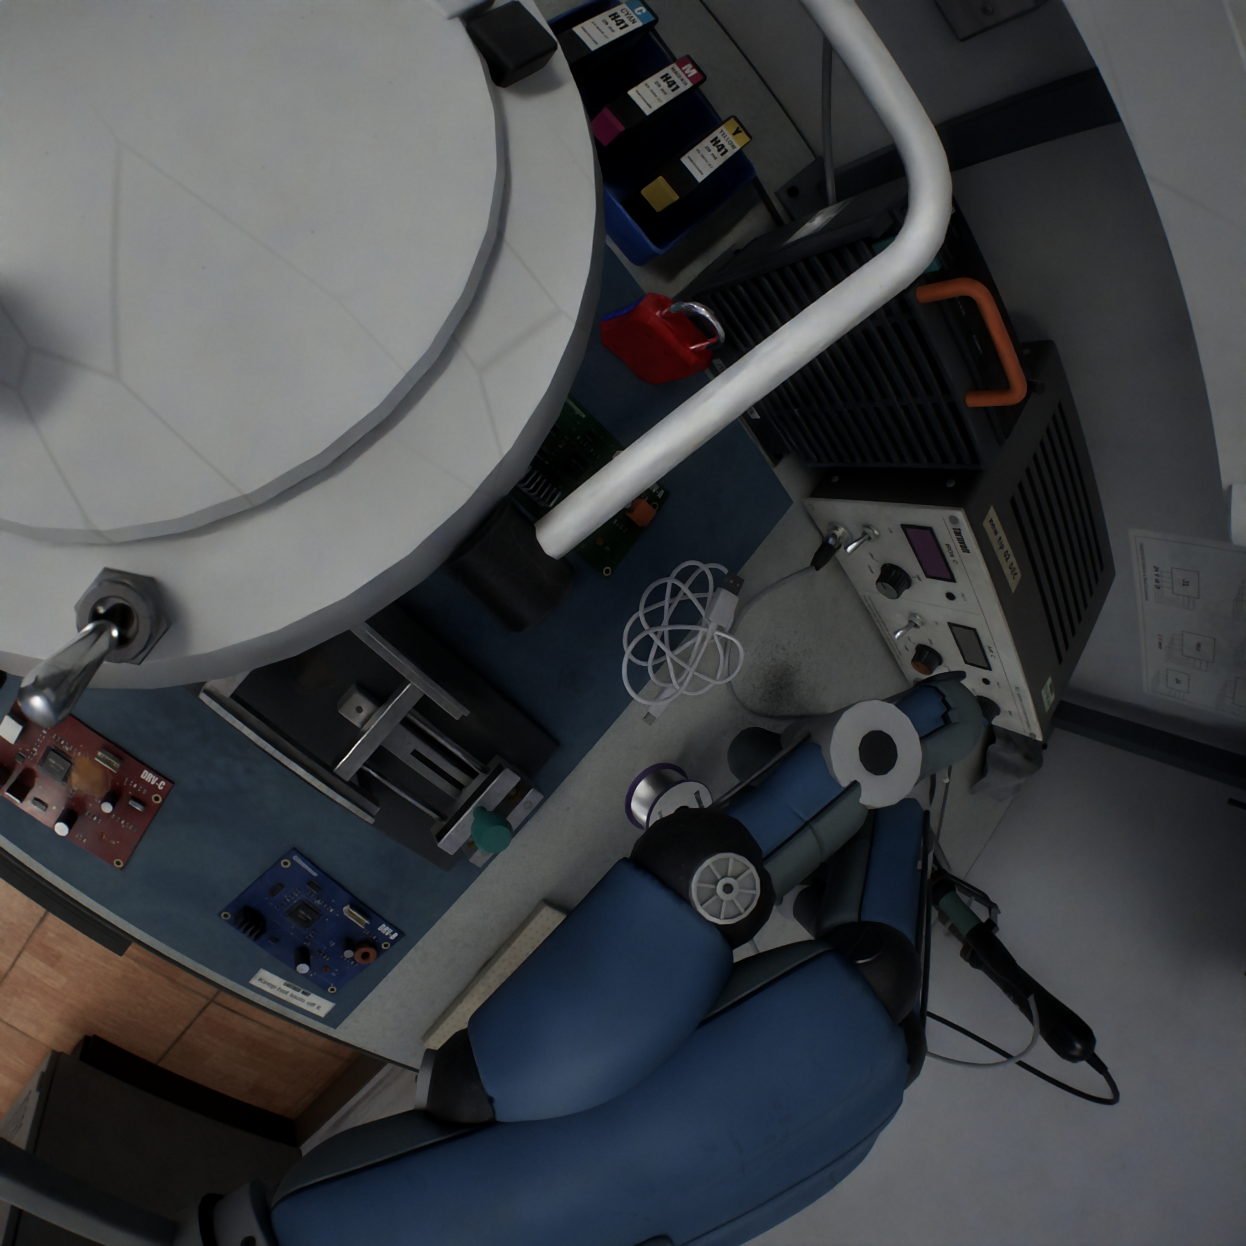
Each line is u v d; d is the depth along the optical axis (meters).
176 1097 0.959
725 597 0.396
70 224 0.056
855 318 0.098
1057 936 0.595
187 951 0.305
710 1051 0.109
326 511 0.085
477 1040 0.119
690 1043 0.112
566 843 0.412
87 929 0.915
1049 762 0.759
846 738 0.151
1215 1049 0.367
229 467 0.074
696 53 0.353
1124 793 0.646
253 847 0.317
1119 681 0.645
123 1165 0.698
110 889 0.280
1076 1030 0.388
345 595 0.090
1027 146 0.269
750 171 0.358
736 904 0.128
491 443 0.095
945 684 0.166
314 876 0.334
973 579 0.357
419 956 0.377
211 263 0.067
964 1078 0.550
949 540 0.348
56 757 0.258
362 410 0.080
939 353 0.252
